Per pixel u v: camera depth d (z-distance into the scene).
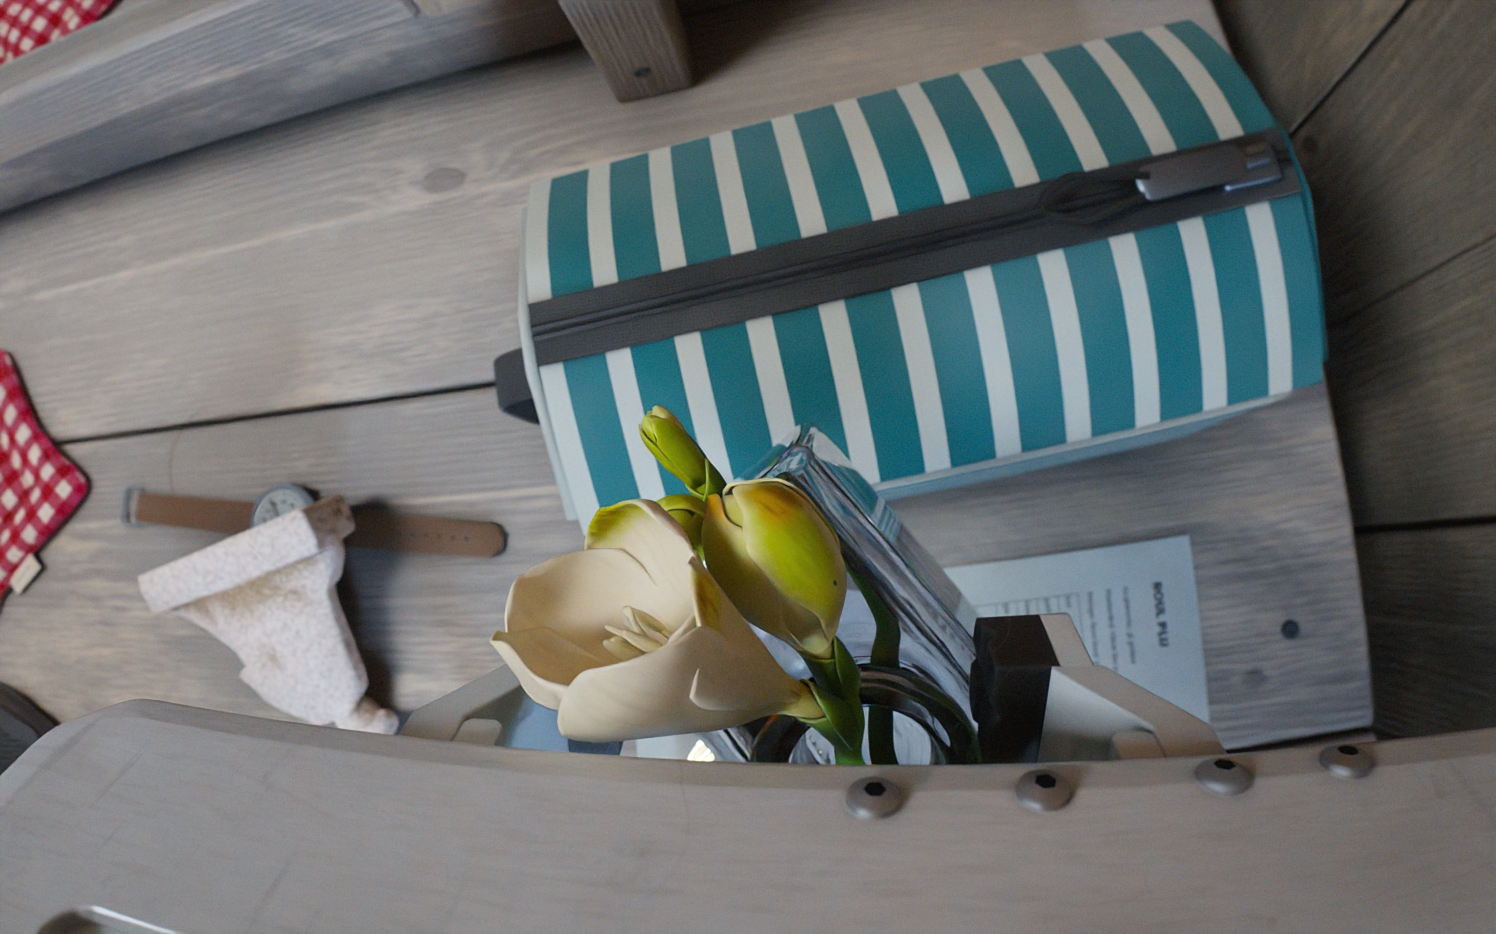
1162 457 0.326
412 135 0.493
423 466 0.450
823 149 0.284
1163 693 0.306
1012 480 0.348
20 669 0.525
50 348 0.567
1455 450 0.265
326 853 0.091
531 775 0.100
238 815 0.098
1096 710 0.106
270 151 0.529
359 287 0.485
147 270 0.547
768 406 0.271
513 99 0.474
